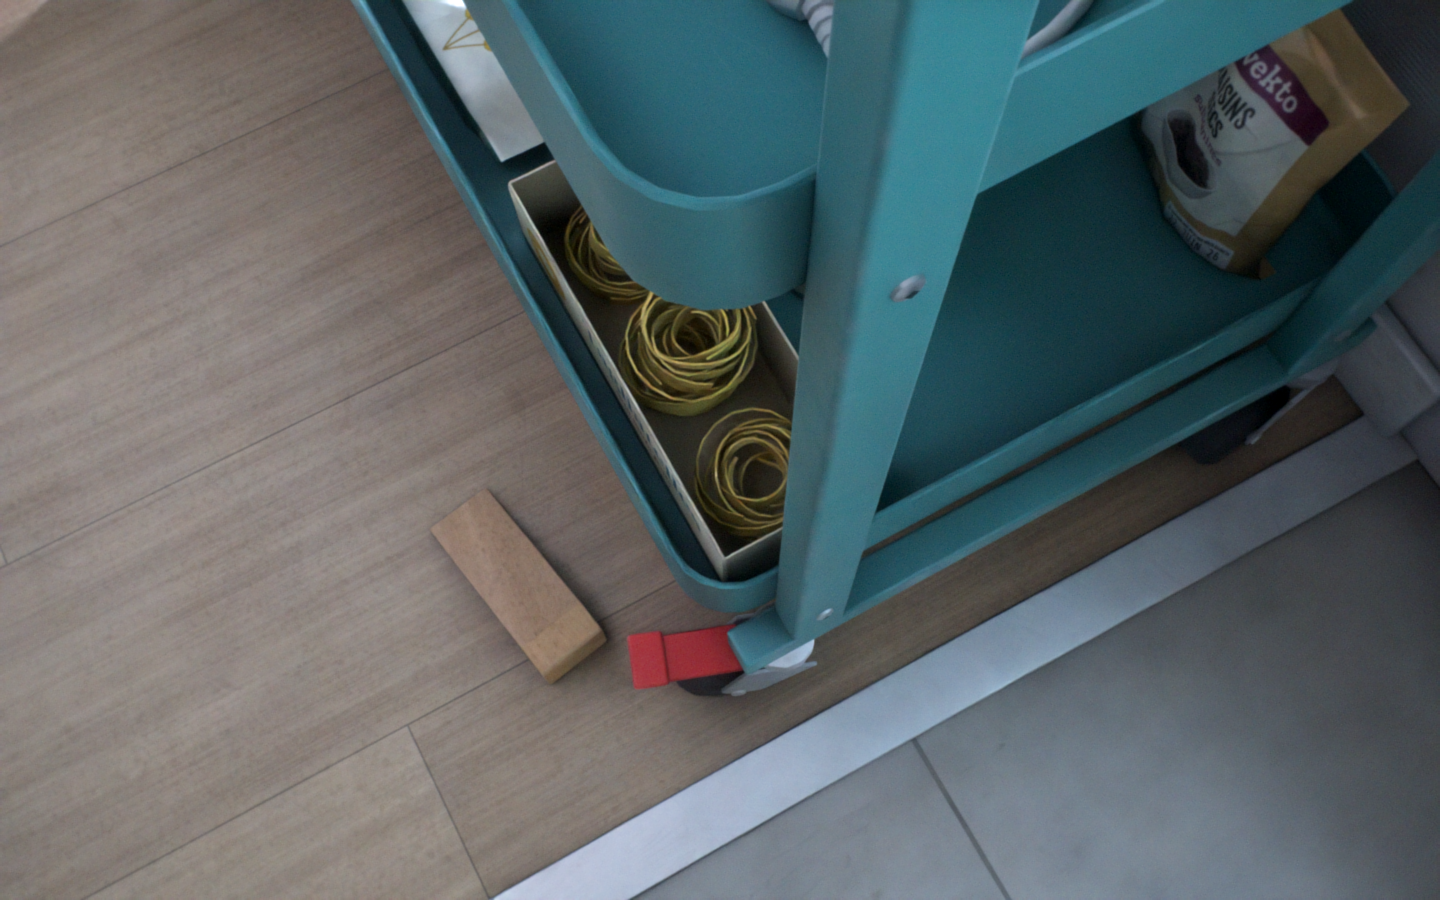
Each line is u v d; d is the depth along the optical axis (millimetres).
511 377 841
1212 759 766
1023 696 778
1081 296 715
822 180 284
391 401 838
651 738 774
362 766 772
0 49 917
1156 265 719
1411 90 678
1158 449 711
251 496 821
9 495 824
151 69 911
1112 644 786
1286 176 632
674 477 627
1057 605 790
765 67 360
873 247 283
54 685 789
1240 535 801
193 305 859
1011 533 806
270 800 768
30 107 903
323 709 782
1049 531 806
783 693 780
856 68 238
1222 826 755
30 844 763
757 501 650
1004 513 692
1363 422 820
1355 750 766
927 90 235
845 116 254
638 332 661
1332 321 656
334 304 858
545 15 366
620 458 638
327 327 853
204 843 761
